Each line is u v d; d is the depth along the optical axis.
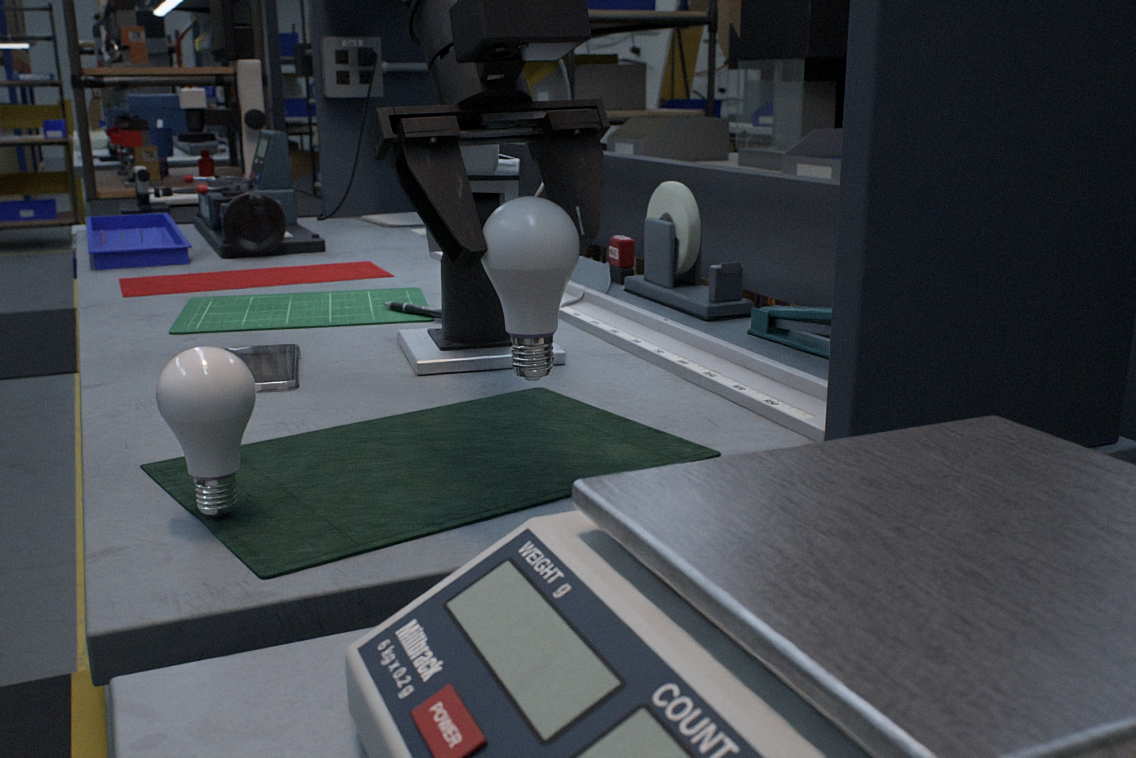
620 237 1.529
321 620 0.620
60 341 5.268
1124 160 0.777
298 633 0.616
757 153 3.226
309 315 1.336
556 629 0.412
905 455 0.490
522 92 0.675
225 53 2.529
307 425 0.915
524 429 0.890
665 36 7.254
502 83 0.666
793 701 0.342
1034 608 0.348
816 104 3.109
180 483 0.778
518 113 0.684
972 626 0.337
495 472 0.793
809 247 1.616
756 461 0.484
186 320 1.315
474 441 0.862
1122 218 0.790
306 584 0.625
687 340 1.129
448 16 0.675
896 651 0.323
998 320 0.769
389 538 0.680
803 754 0.315
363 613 0.628
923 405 0.763
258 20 2.951
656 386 1.020
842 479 0.462
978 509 0.428
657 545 0.400
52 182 9.055
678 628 0.389
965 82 0.708
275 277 1.611
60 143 8.186
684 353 1.091
